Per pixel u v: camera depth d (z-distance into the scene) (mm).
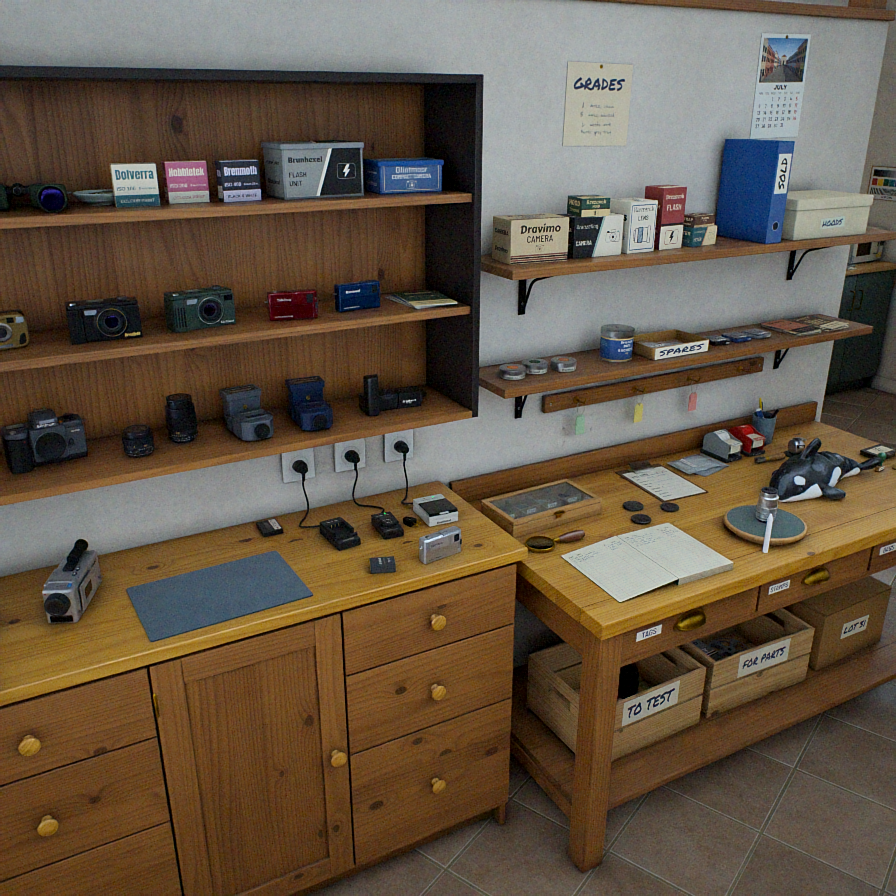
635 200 2233
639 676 2673
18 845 1650
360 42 1899
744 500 2459
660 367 2372
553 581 2041
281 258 1962
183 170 1673
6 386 1773
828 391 5840
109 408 1888
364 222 2029
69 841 1700
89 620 1742
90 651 1643
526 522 2249
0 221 1473
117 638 1683
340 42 1879
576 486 2433
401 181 1871
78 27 1637
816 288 2886
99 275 1789
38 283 1739
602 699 2008
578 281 2401
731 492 2510
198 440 1882
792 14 2449
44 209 1537
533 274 2045
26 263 1716
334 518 2100
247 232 1906
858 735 2688
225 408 1923
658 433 2753
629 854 2261
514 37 2070
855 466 2601
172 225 1825
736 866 2226
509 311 2324
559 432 2551
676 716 2423
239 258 1916
